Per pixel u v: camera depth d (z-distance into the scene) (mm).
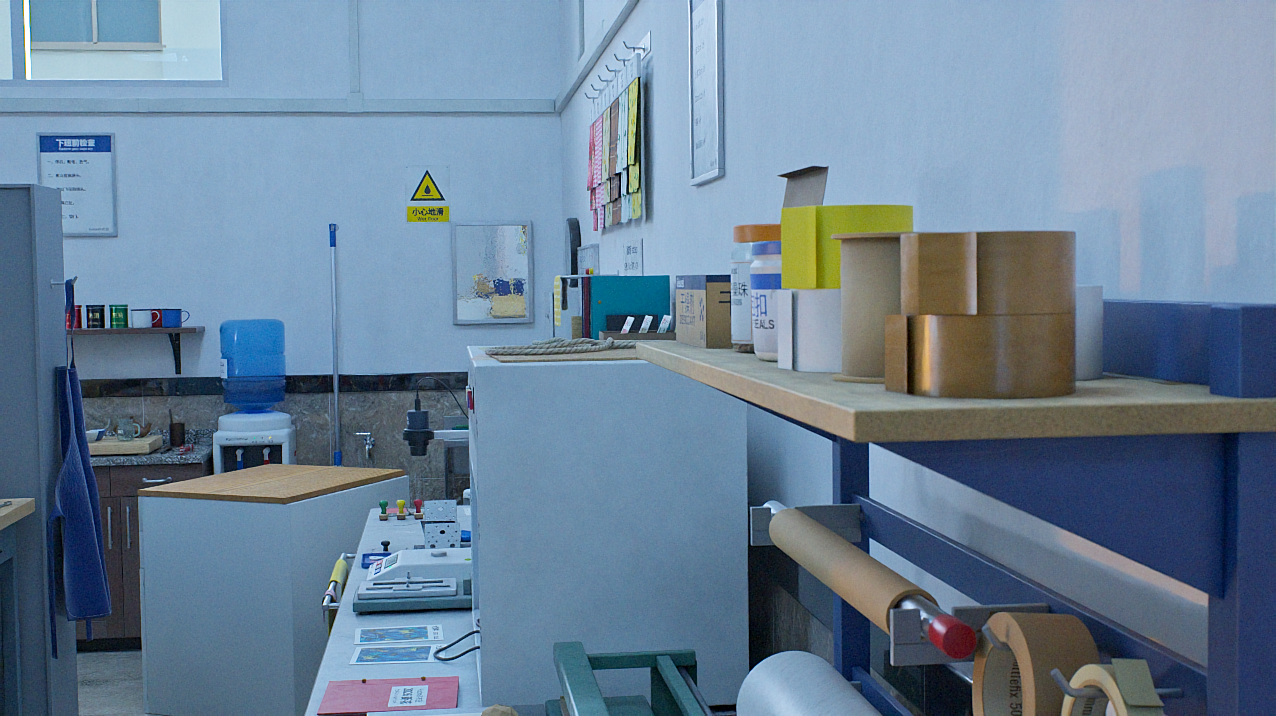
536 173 6721
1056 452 842
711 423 2349
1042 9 1350
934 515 1677
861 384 985
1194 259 1086
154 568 5172
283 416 6315
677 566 2354
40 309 4521
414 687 2506
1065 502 844
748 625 2374
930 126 1664
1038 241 855
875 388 949
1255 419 829
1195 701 921
